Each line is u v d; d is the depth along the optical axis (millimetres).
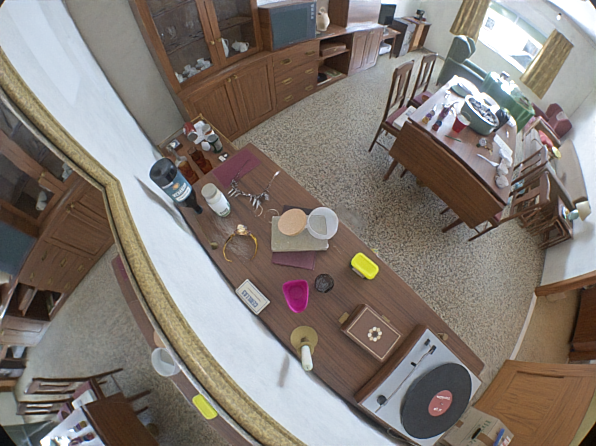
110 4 522
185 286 341
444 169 1149
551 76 1320
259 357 363
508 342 1110
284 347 592
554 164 1535
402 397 435
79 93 301
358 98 2355
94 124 345
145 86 1246
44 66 129
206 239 739
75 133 224
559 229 1118
